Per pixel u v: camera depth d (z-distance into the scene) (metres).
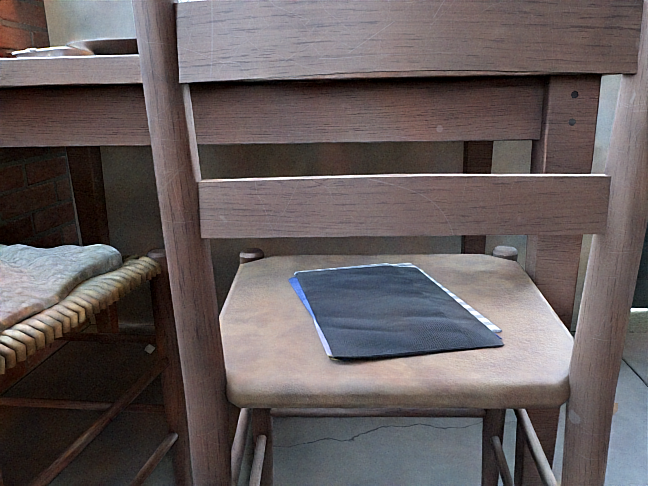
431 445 1.128
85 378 1.429
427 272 0.767
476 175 0.400
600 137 1.499
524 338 0.556
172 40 0.376
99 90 0.788
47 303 0.653
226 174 1.608
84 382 1.408
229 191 0.417
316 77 0.697
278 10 0.363
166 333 0.887
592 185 0.407
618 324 0.438
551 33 0.362
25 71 0.725
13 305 0.626
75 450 0.671
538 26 0.360
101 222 1.533
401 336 0.542
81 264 0.757
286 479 1.036
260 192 0.413
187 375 0.474
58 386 1.391
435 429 1.181
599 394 0.462
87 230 1.524
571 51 0.366
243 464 1.081
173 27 0.374
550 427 0.856
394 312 0.601
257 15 0.366
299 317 0.620
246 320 0.615
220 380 0.482
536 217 0.410
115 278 0.765
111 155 1.623
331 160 1.575
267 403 0.483
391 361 0.514
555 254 0.778
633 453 1.090
